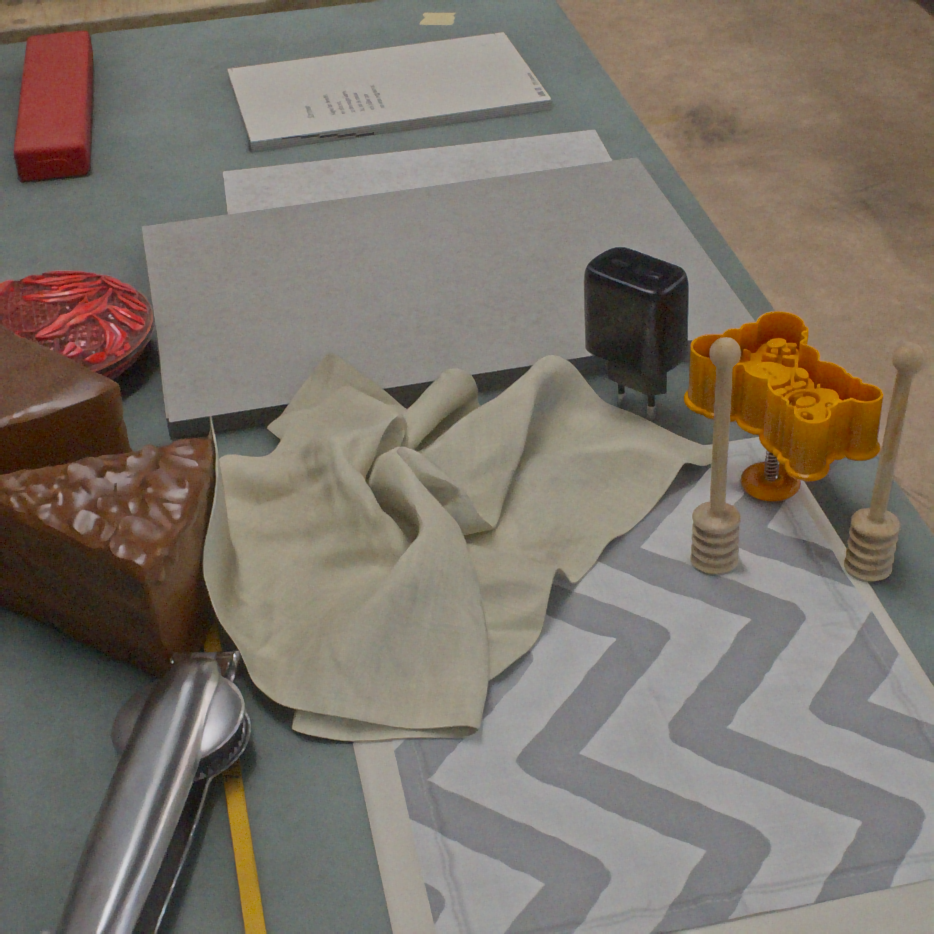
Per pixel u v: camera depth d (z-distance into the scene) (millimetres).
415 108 1108
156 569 639
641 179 997
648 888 581
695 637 684
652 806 611
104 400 735
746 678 664
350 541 718
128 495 667
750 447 790
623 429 798
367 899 584
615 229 948
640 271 770
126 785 591
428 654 660
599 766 628
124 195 1038
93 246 985
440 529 680
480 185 1000
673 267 768
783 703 651
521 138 1078
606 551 731
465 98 1117
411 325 872
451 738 644
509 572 698
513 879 587
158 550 642
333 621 668
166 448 690
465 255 931
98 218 1014
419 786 624
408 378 831
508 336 859
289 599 715
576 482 766
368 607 657
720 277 899
